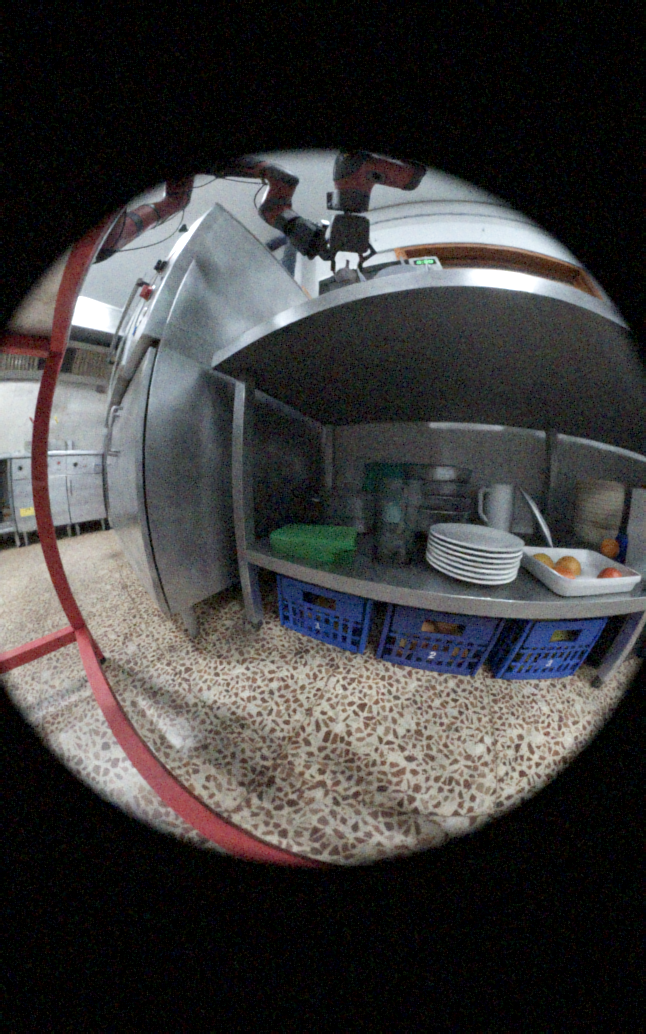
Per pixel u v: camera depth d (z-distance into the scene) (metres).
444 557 0.309
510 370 0.247
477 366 0.284
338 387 0.514
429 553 0.355
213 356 0.347
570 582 0.142
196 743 0.154
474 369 0.298
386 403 0.606
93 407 1.314
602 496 0.215
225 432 0.475
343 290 0.187
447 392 0.444
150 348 0.241
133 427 0.285
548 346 0.126
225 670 0.348
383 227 0.473
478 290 0.105
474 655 0.315
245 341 0.293
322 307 0.209
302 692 0.313
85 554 0.765
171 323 0.253
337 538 0.440
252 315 0.450
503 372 0.265
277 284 0.495
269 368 0.402
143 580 0.399
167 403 0.315
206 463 0.436
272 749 0.177
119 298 0.823
